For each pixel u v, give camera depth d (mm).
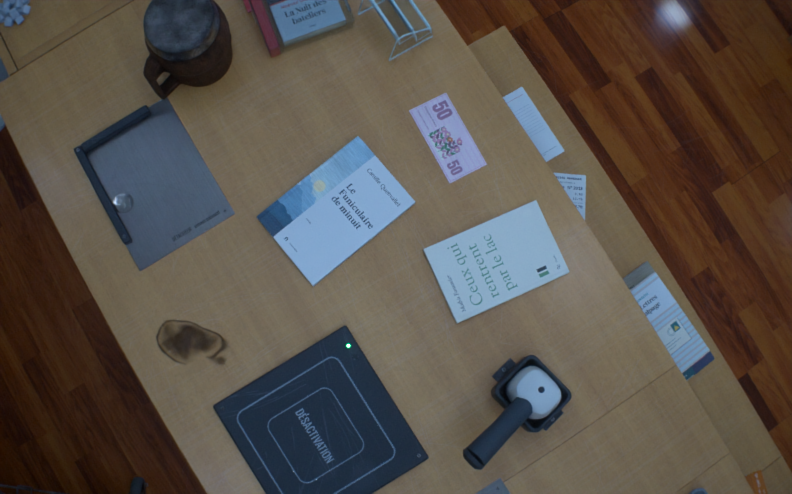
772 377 2399
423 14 1565
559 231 1504
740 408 1711
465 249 1477
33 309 2353
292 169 1505
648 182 2487
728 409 1709
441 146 1520
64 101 1512
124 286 1458
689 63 2560
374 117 1527
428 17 1565
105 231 1473
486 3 2565
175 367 1438
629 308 1485
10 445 2282
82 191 1484
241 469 1412
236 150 1507
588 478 1431
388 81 1540
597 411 1452
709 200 2485
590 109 2519
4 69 2462
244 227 1484
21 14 1557
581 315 1480
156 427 2311
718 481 1437
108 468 2285
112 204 1469
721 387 1717
